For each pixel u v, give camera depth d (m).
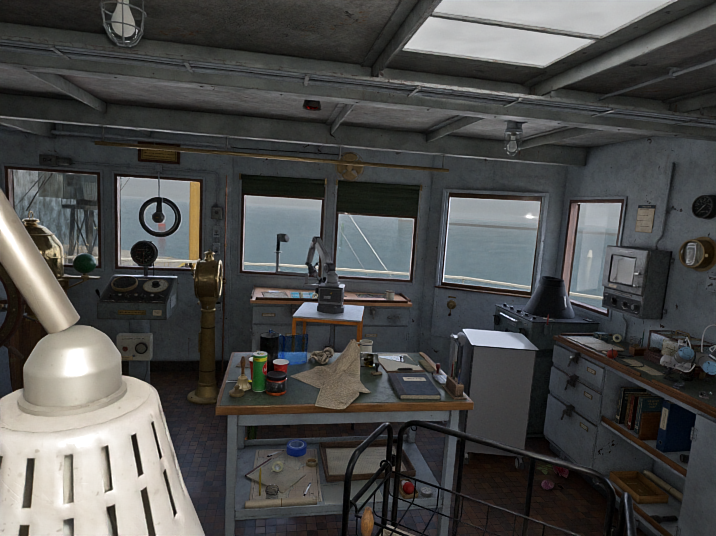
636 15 1.362
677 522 2.567
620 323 3.413
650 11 1.322
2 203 0.197
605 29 1.473
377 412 2.173
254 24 1.603
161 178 4.355
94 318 4.431
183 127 3.272
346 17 1.497
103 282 4.400
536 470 3.203
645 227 3.211
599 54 1.665
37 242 3.728
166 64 1.747
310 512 2.175
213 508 2.605
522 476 3.118
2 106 3.058
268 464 2.540
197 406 3.872
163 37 1.790
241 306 4.646
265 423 2.084
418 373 2.536
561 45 1.630
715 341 2.679
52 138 4.153
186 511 0.249
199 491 2.749
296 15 1.506
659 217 3.101
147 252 3.500
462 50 1.739
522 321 3.613
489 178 4.348
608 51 1.625
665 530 2.441
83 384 0.214
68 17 1.643
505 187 4.306
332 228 4.571
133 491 0.214
